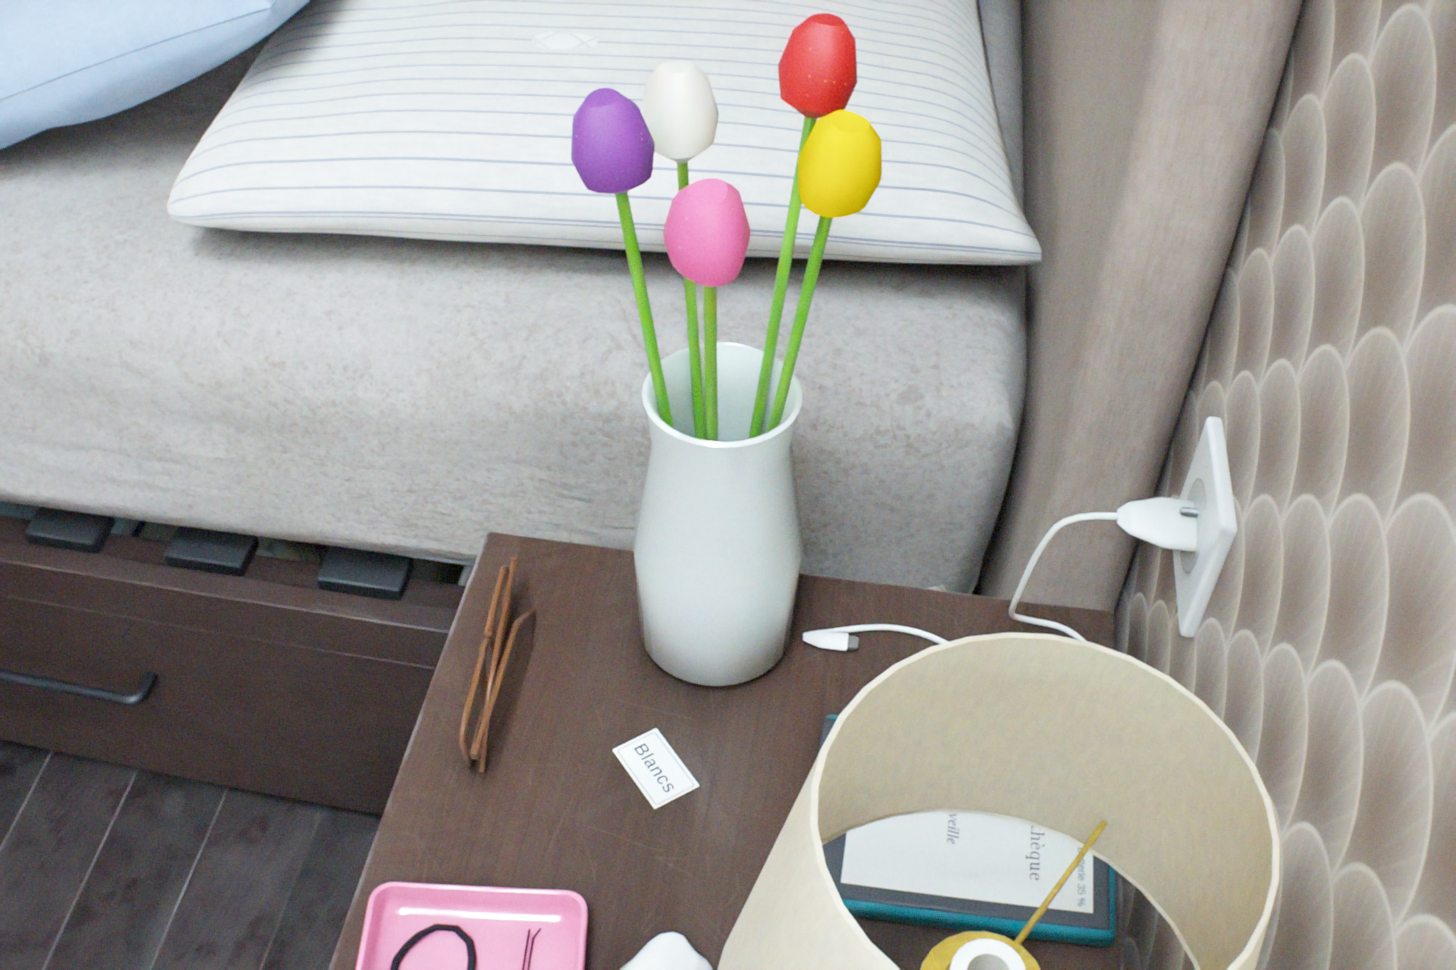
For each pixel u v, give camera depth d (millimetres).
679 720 795
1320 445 549
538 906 699
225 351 1002
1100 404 790
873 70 1031
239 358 1002
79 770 1393
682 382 739
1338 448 526
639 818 748
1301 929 488
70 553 1159
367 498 1074
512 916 699
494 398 988
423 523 1086
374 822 1369
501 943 689
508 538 891
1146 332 749
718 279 576
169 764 1355
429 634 1120
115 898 1290
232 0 935
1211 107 650
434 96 986
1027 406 1029
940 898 702
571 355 982
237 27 949
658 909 709
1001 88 1278
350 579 1154
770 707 803
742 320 1002
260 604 1130
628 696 806
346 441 1034
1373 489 482
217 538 1181
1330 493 530
